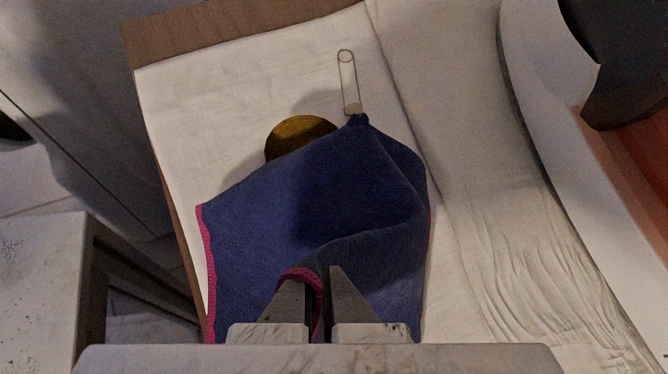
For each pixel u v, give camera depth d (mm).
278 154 205
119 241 379
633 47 165
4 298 293
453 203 206
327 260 140
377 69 240
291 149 212
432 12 253
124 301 463
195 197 202
